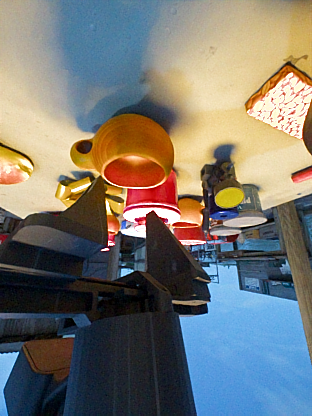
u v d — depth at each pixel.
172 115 0.191
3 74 0.152
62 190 0.324
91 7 0.112
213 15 0.114
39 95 0.171
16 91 0.167
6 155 0.242
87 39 0.128
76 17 0.116
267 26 0.119
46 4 0.111
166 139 0.171
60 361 0.110
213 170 0.277
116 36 0.126
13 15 0.116
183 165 0.286
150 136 0.158
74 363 0.070
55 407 0.096
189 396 0.068
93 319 0.075
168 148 0.173
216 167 0.276
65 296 0.075
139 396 0.058
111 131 0.157
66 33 0.124
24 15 0.116
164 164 0.173
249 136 0.219
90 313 0.075
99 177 0.124
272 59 0.138
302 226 2.969
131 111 0.187
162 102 0.176
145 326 0.071
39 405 0.091
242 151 0.248
